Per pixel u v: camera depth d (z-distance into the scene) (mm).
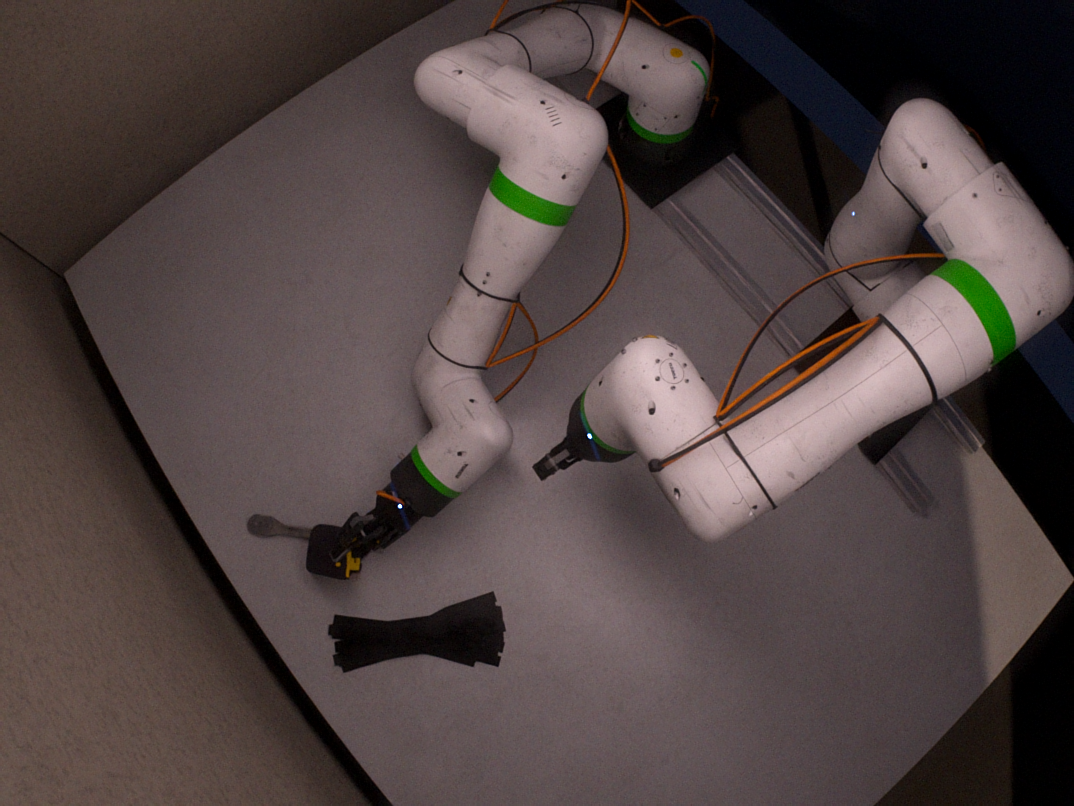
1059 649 1965
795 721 1157
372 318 1330
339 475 1260
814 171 2364
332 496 1251
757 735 1153
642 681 1177
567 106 878
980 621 1193
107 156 1442
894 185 753
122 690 820
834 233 1037
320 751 1260
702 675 1179
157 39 1282
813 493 1254
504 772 1139
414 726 1157
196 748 886
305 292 1343
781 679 1176
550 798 1129
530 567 1224
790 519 1243
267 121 1442
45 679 681
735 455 711
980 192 645
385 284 1346
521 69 910
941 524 1239
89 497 1103
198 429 1279
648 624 1201
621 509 1248
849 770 1133
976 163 656
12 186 1285
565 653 1189
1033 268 625
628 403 738
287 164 1413
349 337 1321
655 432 728
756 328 1328
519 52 990
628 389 734
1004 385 2182
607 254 1362
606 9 1166
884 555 1226
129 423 1523
